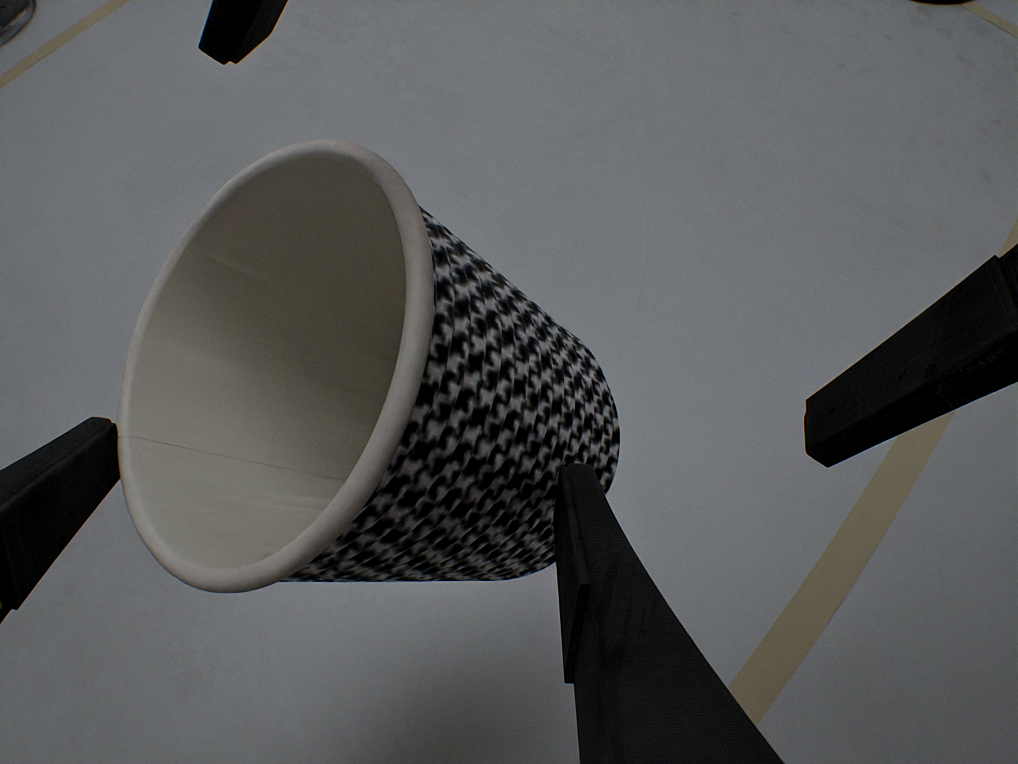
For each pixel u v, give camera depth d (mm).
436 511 100
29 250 325
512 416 105
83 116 370
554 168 337
